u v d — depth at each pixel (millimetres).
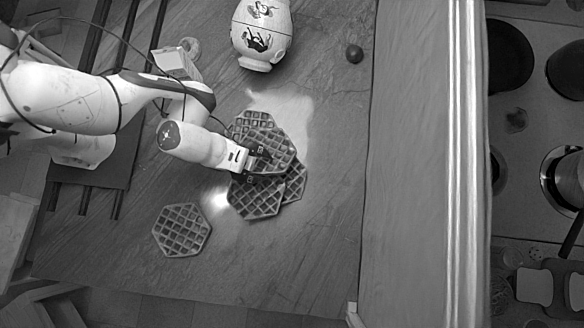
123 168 1048
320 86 1132
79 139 921
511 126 1008
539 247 909
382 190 831
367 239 931
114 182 1039
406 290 569
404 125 692
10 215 1374
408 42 731
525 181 971
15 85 453
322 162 1073
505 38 1048
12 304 1351
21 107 459
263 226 1030
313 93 1127
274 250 1014
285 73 1144
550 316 871
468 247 337
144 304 1757
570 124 1009
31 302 1357
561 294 882
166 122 697
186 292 989
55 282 1785
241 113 1068
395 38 869
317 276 996
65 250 1019
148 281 997
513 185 968
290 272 999
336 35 1175
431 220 492
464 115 362
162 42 1176
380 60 1049
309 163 1073
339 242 1017
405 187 642
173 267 1005
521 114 1017
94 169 1049
